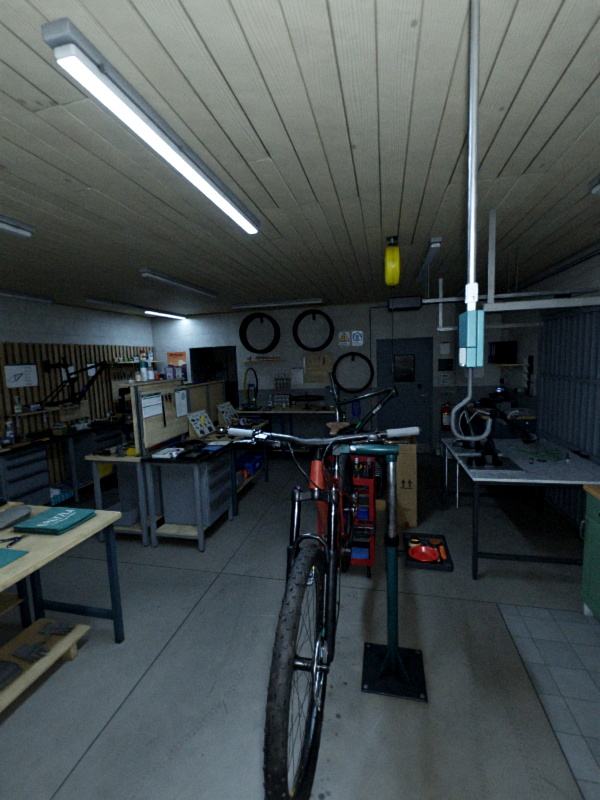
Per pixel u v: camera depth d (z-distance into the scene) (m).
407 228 2.691
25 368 4.757
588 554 2.369
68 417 5.351
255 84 1.222
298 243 2.952
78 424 5.327
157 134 1.357
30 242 2.693
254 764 1.627
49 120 1.363
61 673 2.146
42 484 4.302
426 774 1.564
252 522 4.031
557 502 4.033
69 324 5.497
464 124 1.480
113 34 1.017
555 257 3.722
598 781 1.516
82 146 1.537
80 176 1.777
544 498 4.311
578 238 3.098
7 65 1.111
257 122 1.419
